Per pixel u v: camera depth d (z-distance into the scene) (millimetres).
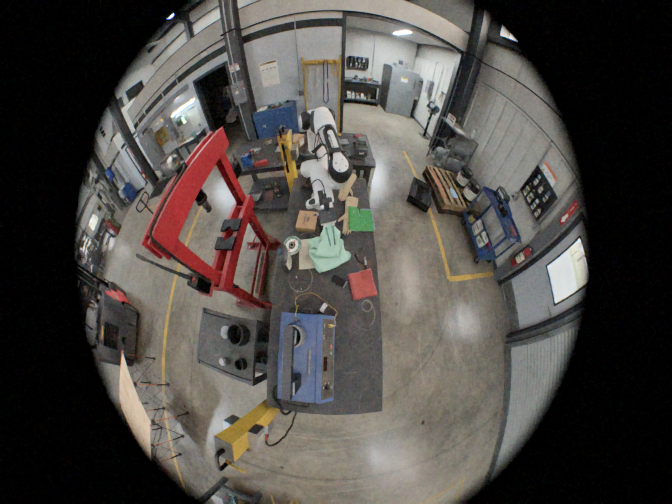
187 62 1100
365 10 1034
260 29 1237
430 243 2178
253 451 909
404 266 2019
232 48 1257
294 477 777
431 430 1011
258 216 2389
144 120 1491
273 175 2837
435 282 1905
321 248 1064
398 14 959
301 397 633
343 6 1000
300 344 666
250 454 875
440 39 1097
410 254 2097
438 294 1828
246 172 1641
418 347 1551
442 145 3169
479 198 2331
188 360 1334
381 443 1034
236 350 825
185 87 1568
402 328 1669
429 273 1966
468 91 1627
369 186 2675
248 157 1527
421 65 3078
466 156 2528
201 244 2167
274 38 1491
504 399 822
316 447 1038
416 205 2465
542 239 782
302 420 1205
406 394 1307
